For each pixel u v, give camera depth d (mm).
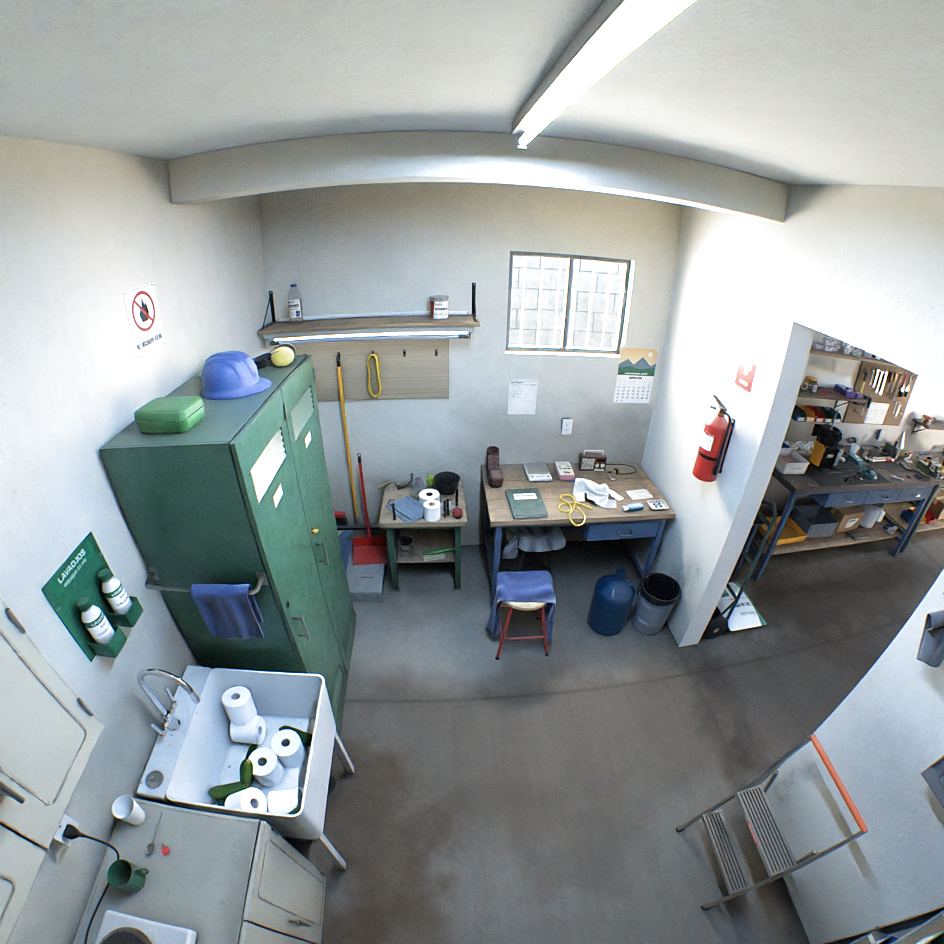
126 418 1259
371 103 1001
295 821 1106
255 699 1611
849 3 298
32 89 458
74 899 666
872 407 3217
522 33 580
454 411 3013
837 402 3187
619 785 1911
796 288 1577
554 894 1460
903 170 822
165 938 646
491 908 1412
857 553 3432
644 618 2728
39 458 869
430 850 1637
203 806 1056
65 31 342
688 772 1934
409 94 940
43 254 809
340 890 1438
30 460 837
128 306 1216
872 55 385
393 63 721
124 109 694
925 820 830
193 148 1205
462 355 2822
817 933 1076
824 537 3323
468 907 1414
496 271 2566
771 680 2385
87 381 1053
